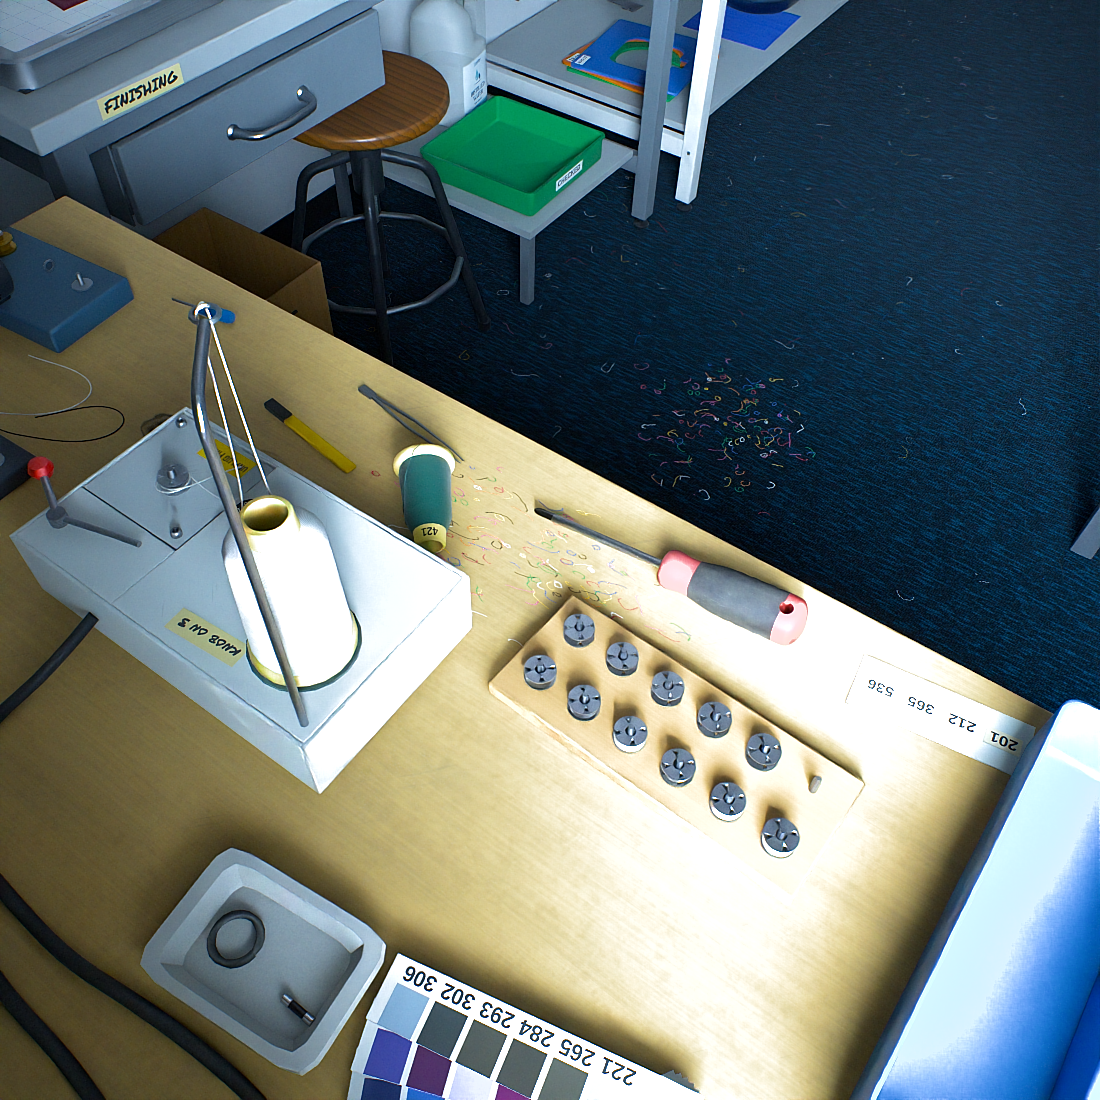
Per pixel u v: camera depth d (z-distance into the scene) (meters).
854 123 2.837
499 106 2.380
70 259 0.849
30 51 1.051
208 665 0.561
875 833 0.574
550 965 0.524
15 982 0.513
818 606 0.673
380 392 0.793
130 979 0.515
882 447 2.032
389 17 2.355
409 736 0.605
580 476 0.742
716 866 0.560
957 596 1.801
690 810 0.567
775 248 2.451
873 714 0.622
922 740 0.612
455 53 2.244
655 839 0.569
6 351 0.813
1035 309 2.326
